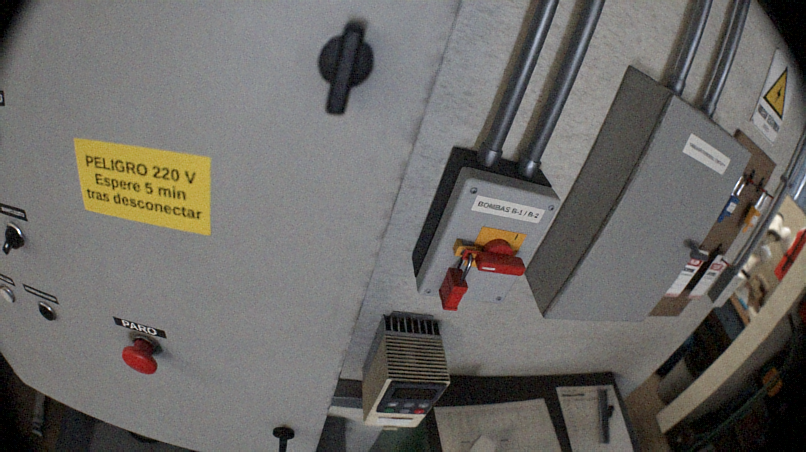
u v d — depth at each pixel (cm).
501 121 46.8
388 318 73.4
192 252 25.7
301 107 20.4
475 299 59.0
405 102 20.7
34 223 22.6
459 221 49.8
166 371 35.3
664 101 39.2
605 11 41.6
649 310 63.2
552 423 81.5
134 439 70.9
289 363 34.3
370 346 78.5
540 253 64.4
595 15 38.2
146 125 19.7
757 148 53.4
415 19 18.0
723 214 59.4
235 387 37.0
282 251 26.2
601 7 37.6
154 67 17.7
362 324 74.0
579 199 56.0
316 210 24.5
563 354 88.7
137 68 17.5
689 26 41.6
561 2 41.2
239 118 20.4
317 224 25.1
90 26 15.2
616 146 48.5
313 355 33.7
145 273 26.7
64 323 30.5
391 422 71.9
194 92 19.0
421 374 67.7
